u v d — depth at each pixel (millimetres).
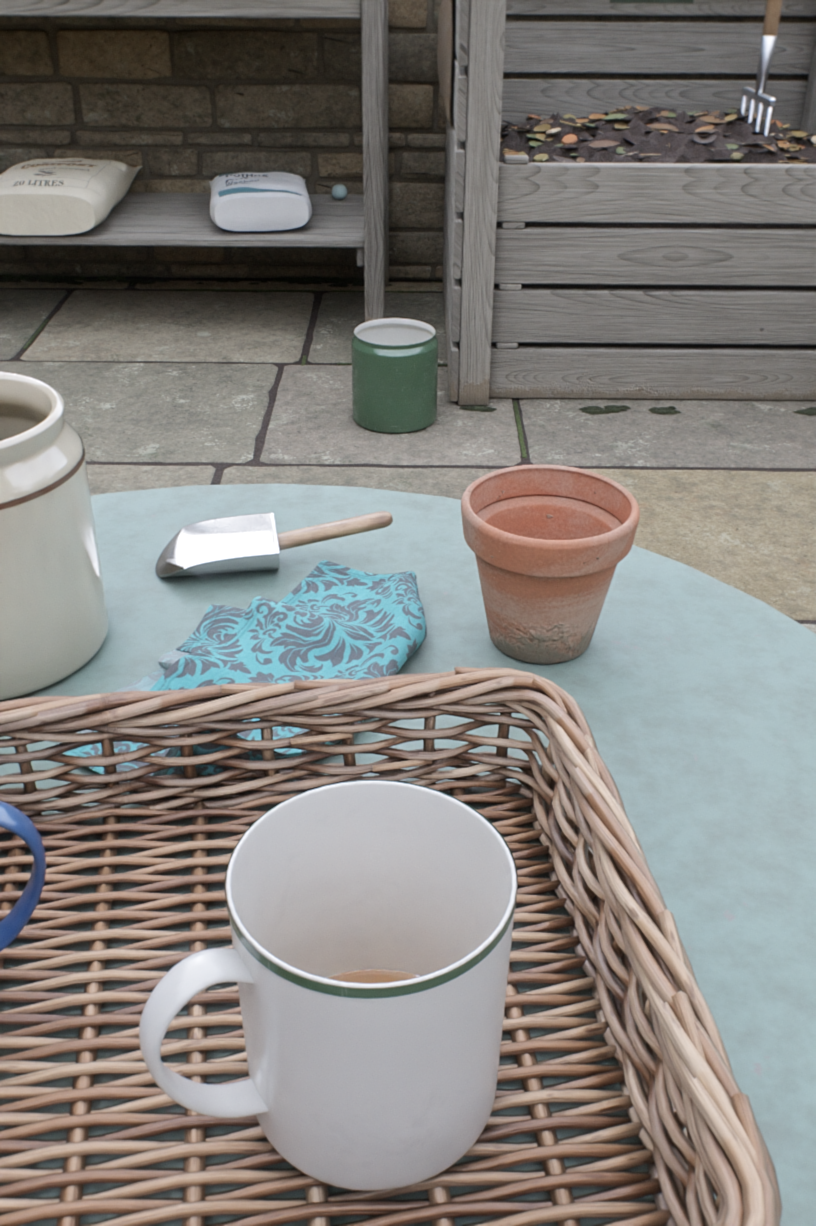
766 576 2162
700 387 2844
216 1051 428
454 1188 385
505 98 3360
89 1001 436
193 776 526
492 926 385
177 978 336
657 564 725
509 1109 409
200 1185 378
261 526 730
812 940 474
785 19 3277
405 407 2652
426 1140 361
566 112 3377
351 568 716
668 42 3283
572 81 3336
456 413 2788
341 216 3265
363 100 2881
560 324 2768
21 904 419
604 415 2783
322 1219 369
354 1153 359
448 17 2693
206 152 3475
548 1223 375
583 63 3312
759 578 2156
